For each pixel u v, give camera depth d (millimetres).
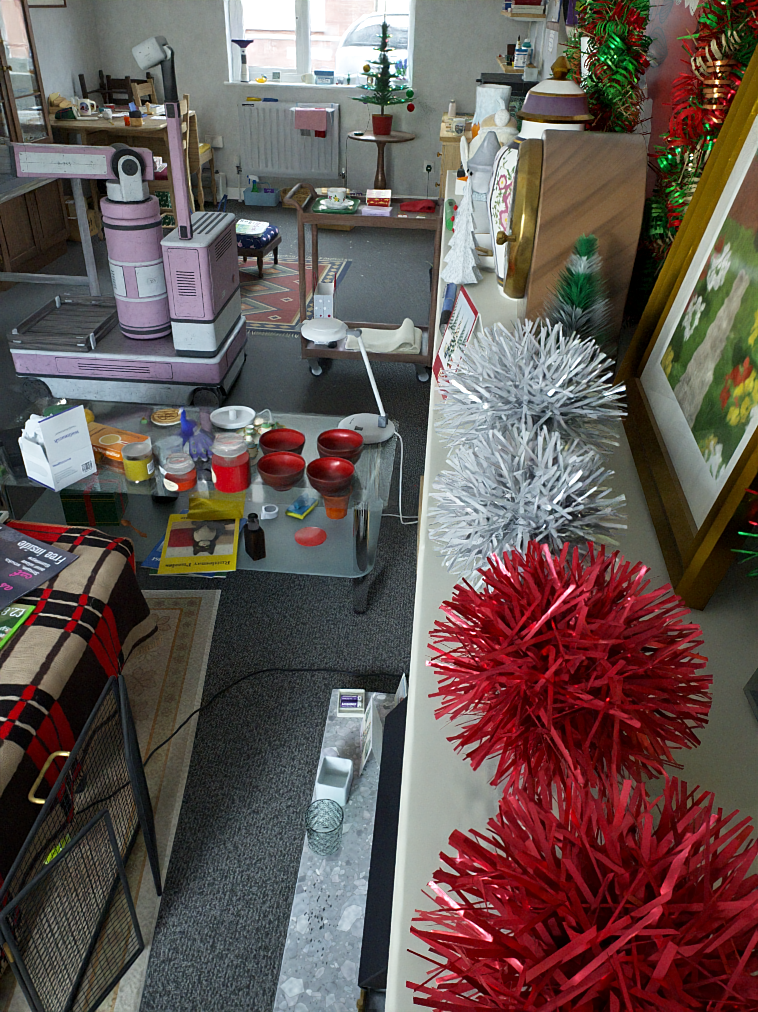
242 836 1607
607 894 169
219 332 3101
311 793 1698
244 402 3317
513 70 4715
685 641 250
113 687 1422
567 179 524
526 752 238
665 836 190
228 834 1610
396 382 3531
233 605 2213
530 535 349
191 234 2860
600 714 235
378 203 3266
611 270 539
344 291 4606
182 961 1396
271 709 1895
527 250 545
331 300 3448
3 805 1193
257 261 4707
